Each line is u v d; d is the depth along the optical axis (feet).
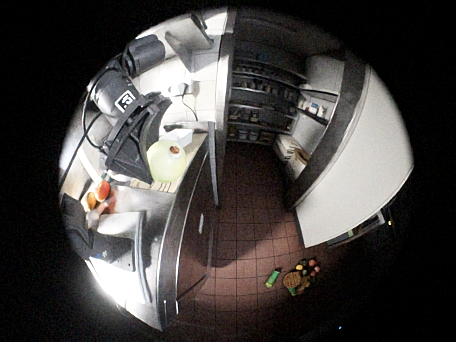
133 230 0.393
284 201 4.261
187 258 0.768
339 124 1.332
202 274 1.211
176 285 0.429
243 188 4.578
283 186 4.937
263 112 6.072
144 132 0.208
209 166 1.877
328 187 2.181
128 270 0.191
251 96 5.193
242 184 4.729
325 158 2.036
